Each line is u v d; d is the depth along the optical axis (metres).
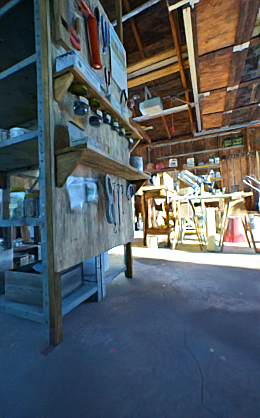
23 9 0.907
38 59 0.786
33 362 0.646
